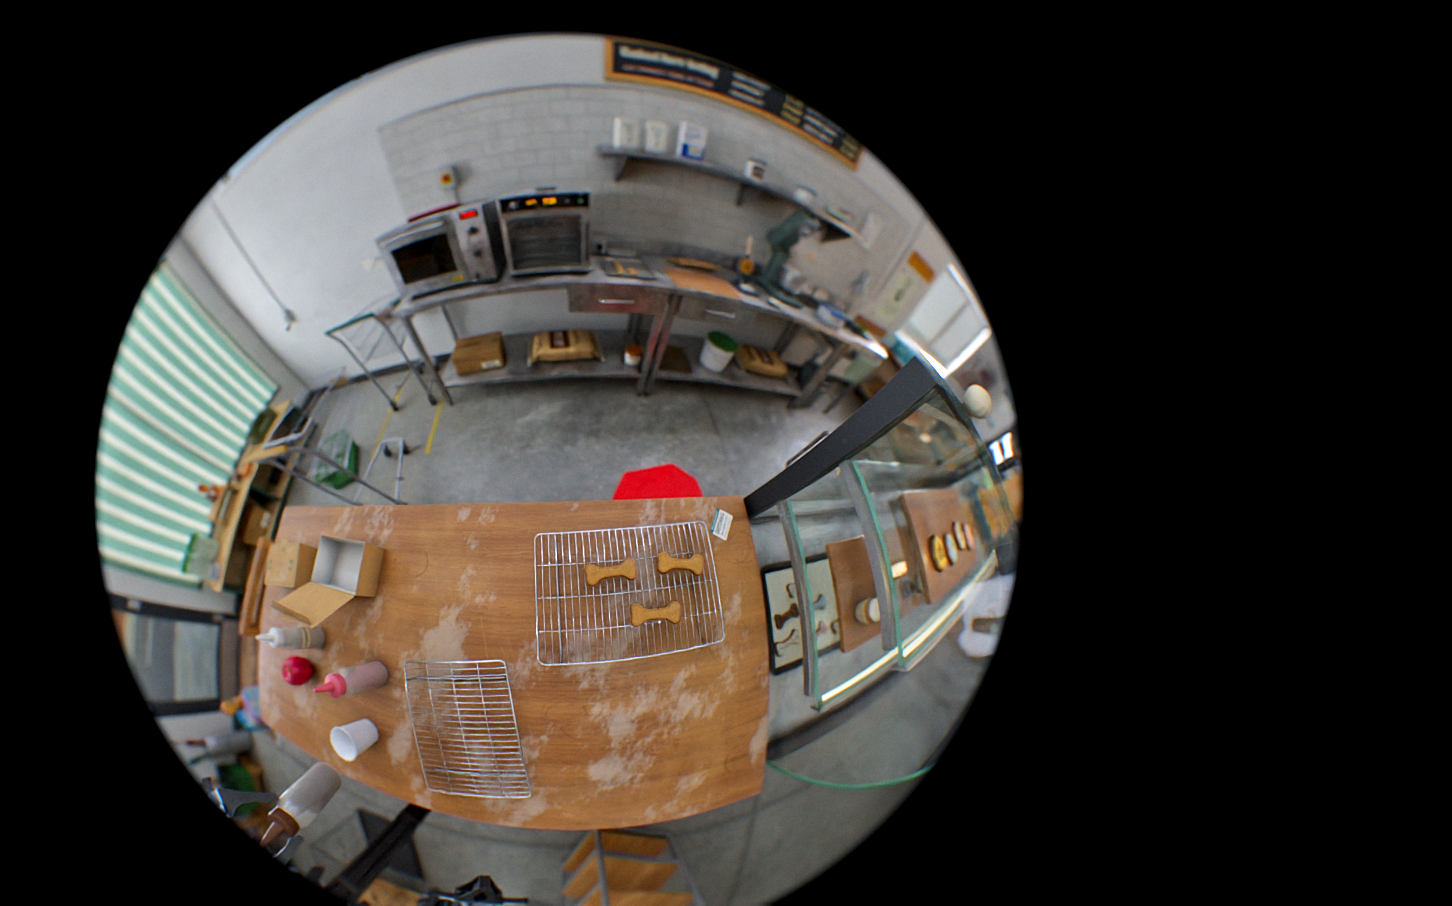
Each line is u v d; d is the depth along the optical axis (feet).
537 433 5.657
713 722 1.090
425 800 0.887
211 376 2.880
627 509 1.731
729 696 1.151
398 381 6.948
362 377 7.079
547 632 1.430
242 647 3.425
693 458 5.213
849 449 0.797
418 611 1.496
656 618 1.308
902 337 3.383
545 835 2.209
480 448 5.578
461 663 1.355
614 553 1.612
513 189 2.886
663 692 1.223
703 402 5.897
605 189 2.893
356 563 1.638
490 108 1.287
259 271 2.544
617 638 1.391
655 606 1.455
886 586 0.573
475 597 1.533
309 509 1.870
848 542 1.132
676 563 1.428
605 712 1.200
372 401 6.680
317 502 5.278
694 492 4.820
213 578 2.756
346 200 2.189
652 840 1.896
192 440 2.630
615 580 1.541
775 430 5.483
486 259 3.098
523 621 1.463
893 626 0.491
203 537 2.797
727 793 0.816
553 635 1.421
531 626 1.448
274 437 5.612
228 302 2.636
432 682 1.219
